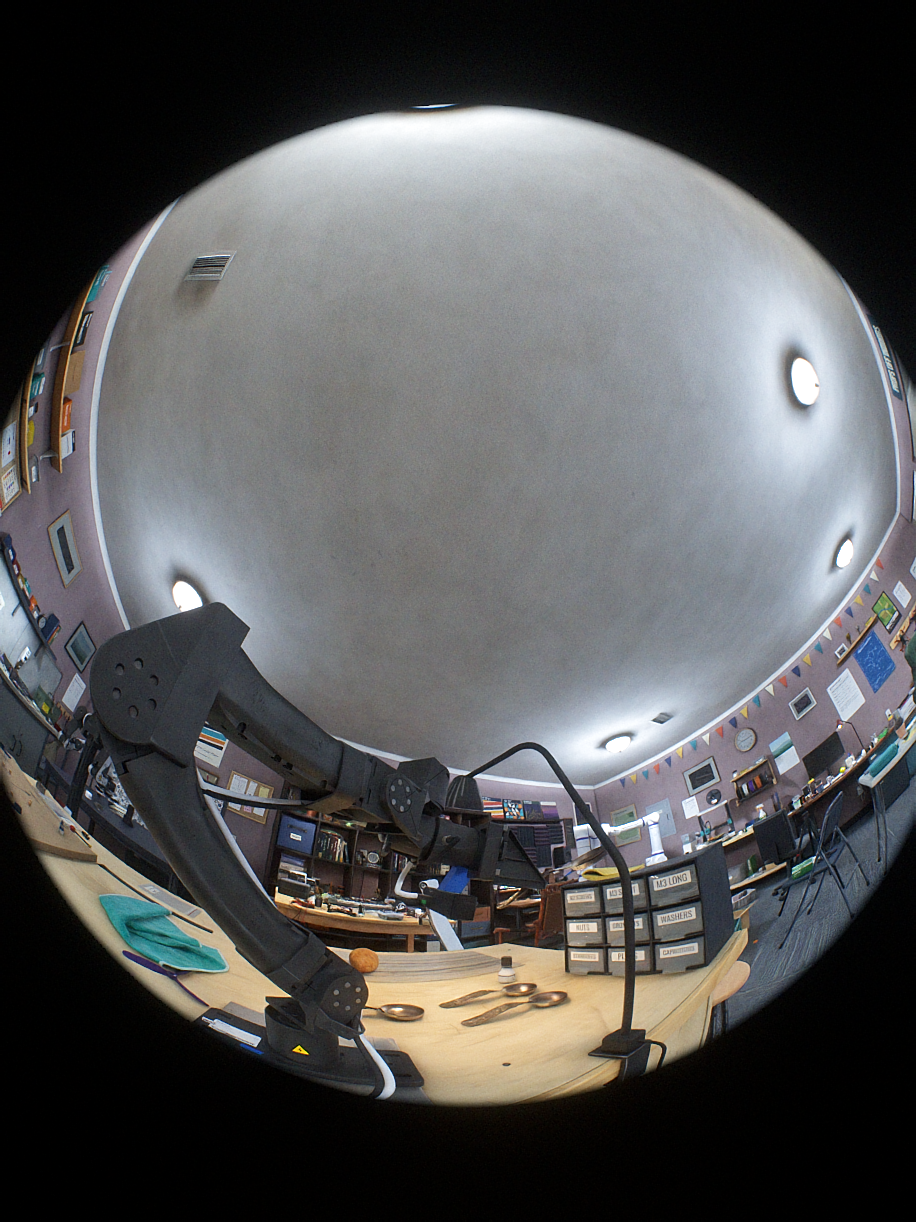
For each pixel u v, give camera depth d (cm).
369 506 134.3
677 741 338.8
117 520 117.6
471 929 176.9
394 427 110.9
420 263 63.7
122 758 7.2
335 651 201.3
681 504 128.7
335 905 130.4
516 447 117.1
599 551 149.7
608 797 405.0
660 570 156.2
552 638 191.9
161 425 88.0
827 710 158.3
